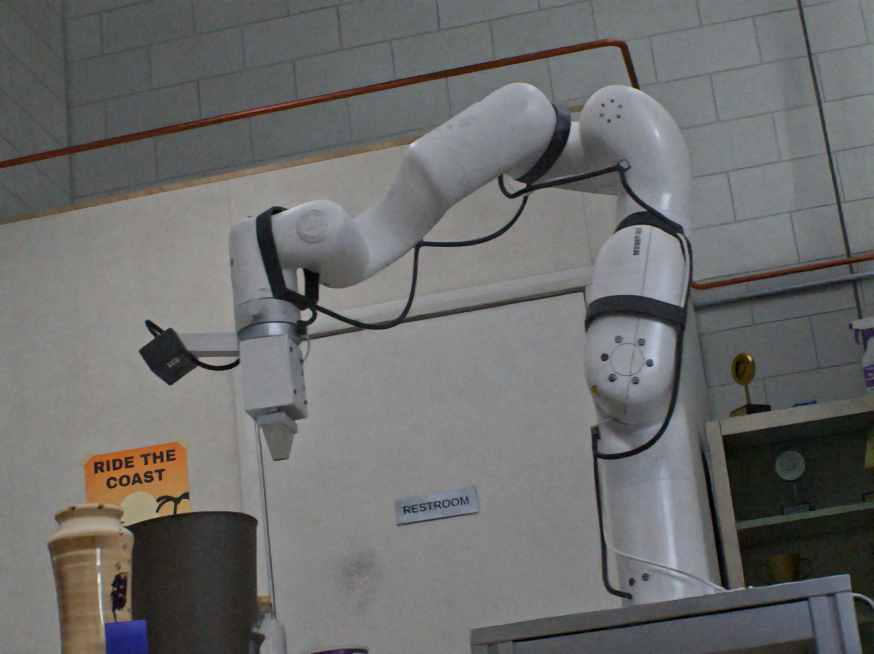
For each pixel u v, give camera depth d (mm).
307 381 5084
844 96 6973
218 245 5251
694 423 5351
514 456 4901
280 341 2075
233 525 2522
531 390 4940
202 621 2478
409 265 5110
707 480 5566
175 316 5220
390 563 4894
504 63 5095
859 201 6850
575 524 4816
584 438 4873
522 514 4853
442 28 7413
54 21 7700
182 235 5285
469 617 4809
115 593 2291
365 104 7394
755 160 6980
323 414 5048
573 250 5019
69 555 2292
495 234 2248
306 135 7413
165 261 5274
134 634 2163
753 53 7099
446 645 4802
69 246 5354
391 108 7365
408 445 4972
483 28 7374
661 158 2032
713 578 4935
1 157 6898
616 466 1966
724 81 7094
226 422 5100
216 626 2483
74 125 7659
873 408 5359
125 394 5188
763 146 6989
